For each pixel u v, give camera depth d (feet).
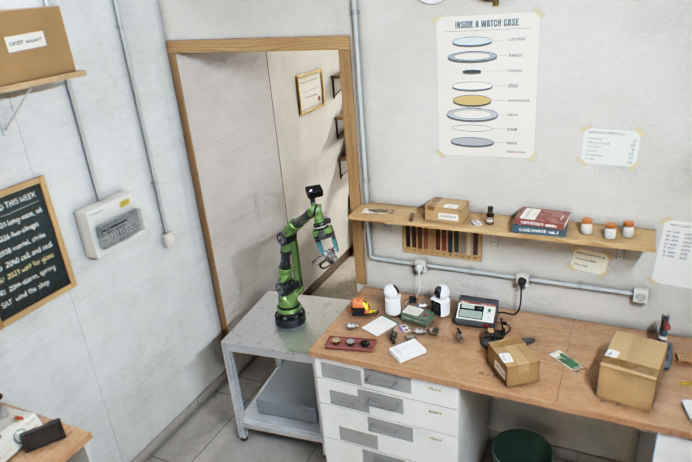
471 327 8.943
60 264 8.603
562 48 7.528
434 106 8.543
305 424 10.637
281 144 13.772
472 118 8.379
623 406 7.148
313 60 14.676
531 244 8.792
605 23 7.214
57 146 8.363
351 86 8.924
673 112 7.302
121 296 9.790
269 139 12.991
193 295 11.487
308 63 14.471
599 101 7.602
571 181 8.167
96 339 9.412
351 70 8.826
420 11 8.075
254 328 10.466
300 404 10.648
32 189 8.055
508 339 8.026
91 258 9.136
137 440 10.533
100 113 8.974
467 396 8.473
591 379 7.647
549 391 7.489
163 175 10.357
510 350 7.794
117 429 10.057
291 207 14.528
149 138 9.952
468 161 8.670
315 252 15.976
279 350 9.789
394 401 8.455
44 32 6.989
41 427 7.055
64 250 8.605
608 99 7.548
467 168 8.721
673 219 7.815
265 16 9.079
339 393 8.855
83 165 8.802
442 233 9.305
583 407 7.179
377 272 10.178
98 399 9.596
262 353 9.946
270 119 12.936
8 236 7.816
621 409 7.103
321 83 15.144
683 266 8.004
